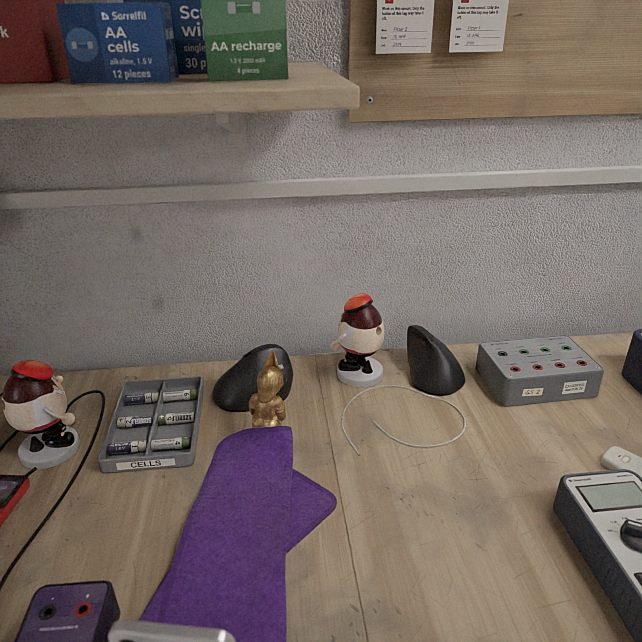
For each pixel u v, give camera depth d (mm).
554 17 748
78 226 823
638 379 807
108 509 626
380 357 902
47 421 662
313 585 539
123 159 785
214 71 506
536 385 771
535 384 769
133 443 697
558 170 851
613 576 508
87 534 596
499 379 782
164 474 674
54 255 839
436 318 969
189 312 910
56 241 830
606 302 993
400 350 920
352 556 568
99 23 482
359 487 651
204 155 794
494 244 913
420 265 916
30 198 780
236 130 679
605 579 521
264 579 535
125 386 805
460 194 865
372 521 607
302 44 740
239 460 677
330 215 858
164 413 773
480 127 819
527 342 847
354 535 590
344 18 731
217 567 550
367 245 889
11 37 503
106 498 641
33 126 751
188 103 455
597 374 777
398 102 778
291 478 656
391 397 806
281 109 466
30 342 904
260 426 691
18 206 784
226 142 789
